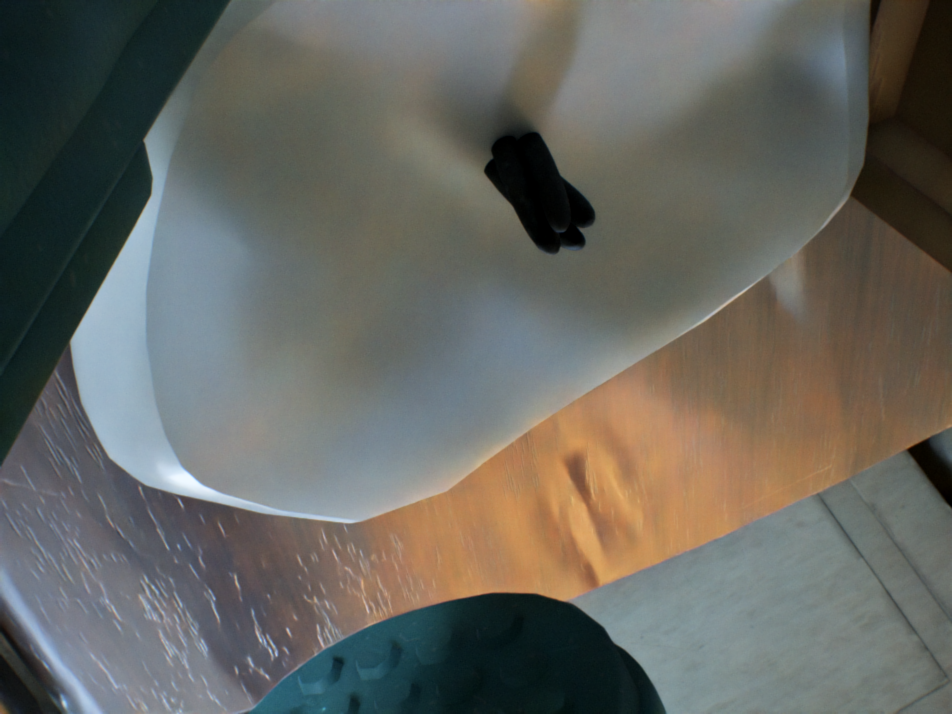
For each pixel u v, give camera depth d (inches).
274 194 4.92
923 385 14.42
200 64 4.58
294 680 4.61
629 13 5.19
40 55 2.45
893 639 39.04
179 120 4.65
